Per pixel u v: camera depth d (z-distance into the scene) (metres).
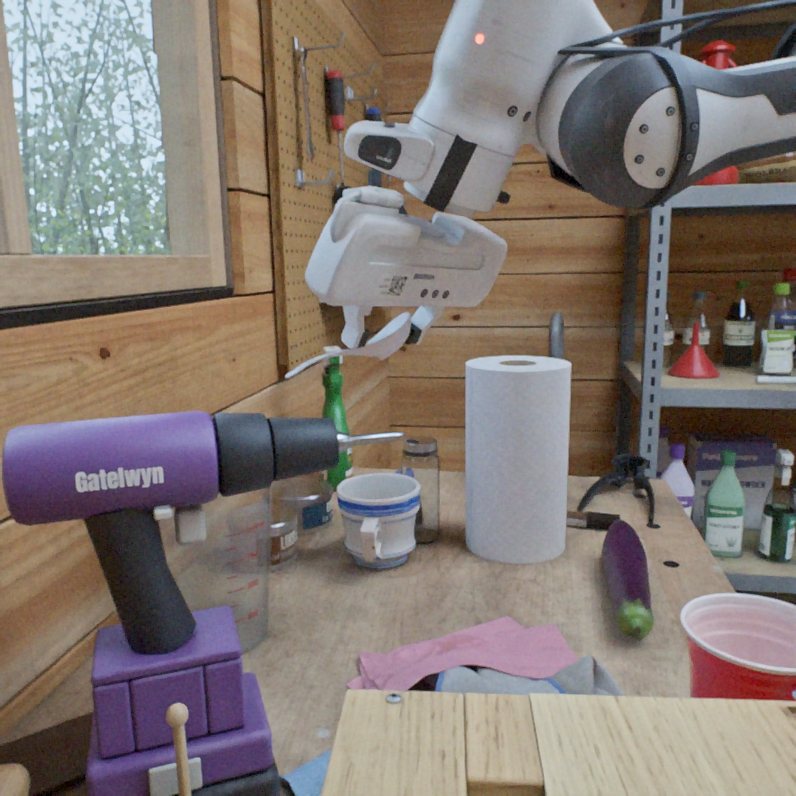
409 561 0.838
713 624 0.490
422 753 0.303
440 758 0.300
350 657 0.638
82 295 0.681
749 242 1.830
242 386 0.999
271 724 0.548
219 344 0.922
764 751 0.301
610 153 0.458
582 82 0.476
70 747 0.516
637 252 1.880
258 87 1.039
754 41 1.741
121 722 0.416
